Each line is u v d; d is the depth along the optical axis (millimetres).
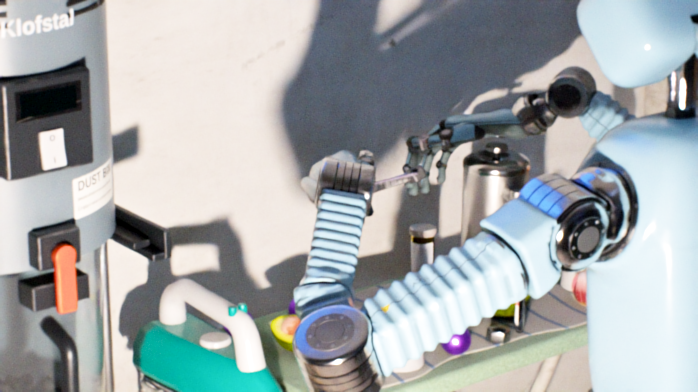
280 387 2563
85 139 2336
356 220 2391
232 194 2947
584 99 2861
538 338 2787
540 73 3281
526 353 2753
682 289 2318
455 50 3150
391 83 3085
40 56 2283
